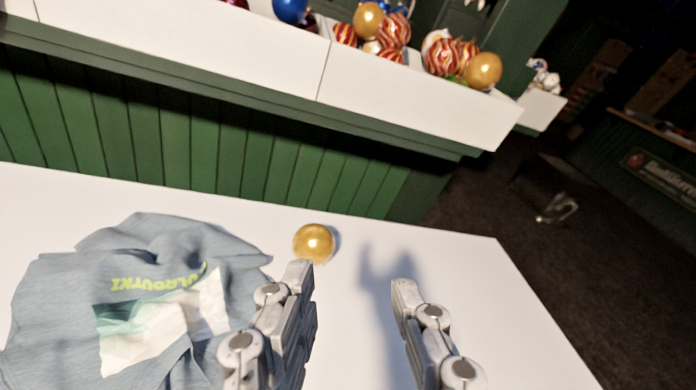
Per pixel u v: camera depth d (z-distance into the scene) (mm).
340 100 501
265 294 120
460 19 719
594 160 4242
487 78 525
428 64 518
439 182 994
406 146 582
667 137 3380
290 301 117
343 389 343
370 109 517
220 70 451
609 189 3989
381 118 530
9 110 714
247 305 380
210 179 901
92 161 823
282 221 526
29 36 406
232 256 398
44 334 292
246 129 806
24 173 431
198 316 349
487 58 518
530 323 529
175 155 837
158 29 409
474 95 519
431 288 517
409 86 497
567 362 486
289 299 118
